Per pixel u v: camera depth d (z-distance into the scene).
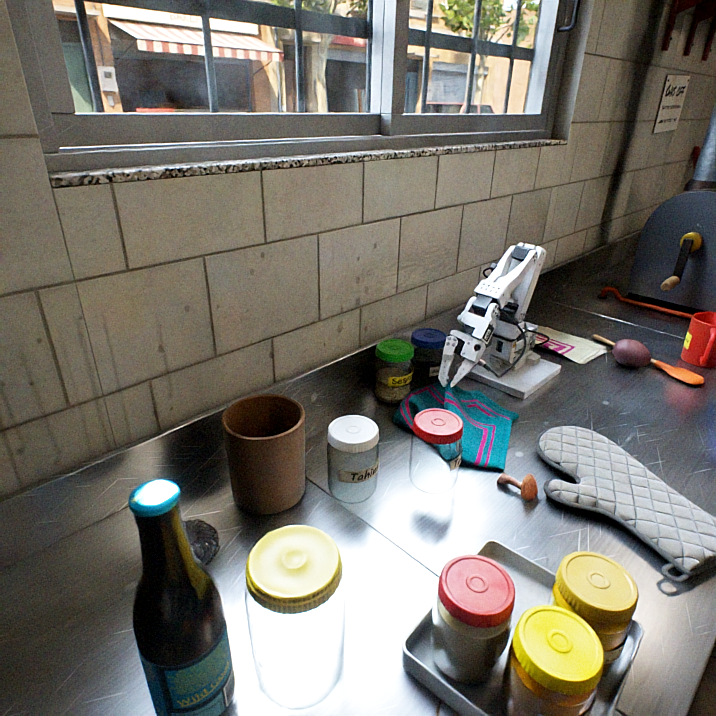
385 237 0.911
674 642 0.536
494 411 0.928
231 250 0.697
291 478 0.676
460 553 0.637
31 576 0.594
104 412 0.643
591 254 1.619
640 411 0.943
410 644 0.516
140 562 0.615
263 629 0.540
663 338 1.244
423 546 0.646
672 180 2.015
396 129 0.913
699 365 1.108
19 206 0.506
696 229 1.293
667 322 1.338
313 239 0.793
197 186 0.631
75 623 0.543
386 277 0.951
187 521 0.641
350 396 0.971
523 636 0.423
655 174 1.845
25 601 0.565
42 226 0.526
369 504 0.711
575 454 0.778
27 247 0.523
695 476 0.779
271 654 0.516
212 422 0.754
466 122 1.049
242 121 0.731
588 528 0.679
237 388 0.785
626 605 0.451
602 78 1.301
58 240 0.541
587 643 0.420
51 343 0.572
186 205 0.629
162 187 0.601
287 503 0.690
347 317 0.911
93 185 0.548
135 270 0.612
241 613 0.557
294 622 0.548
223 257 0.690
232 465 0.665
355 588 0.588
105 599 0.569
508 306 0.985
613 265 1.811
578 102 1.253
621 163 1.577
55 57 0.552
